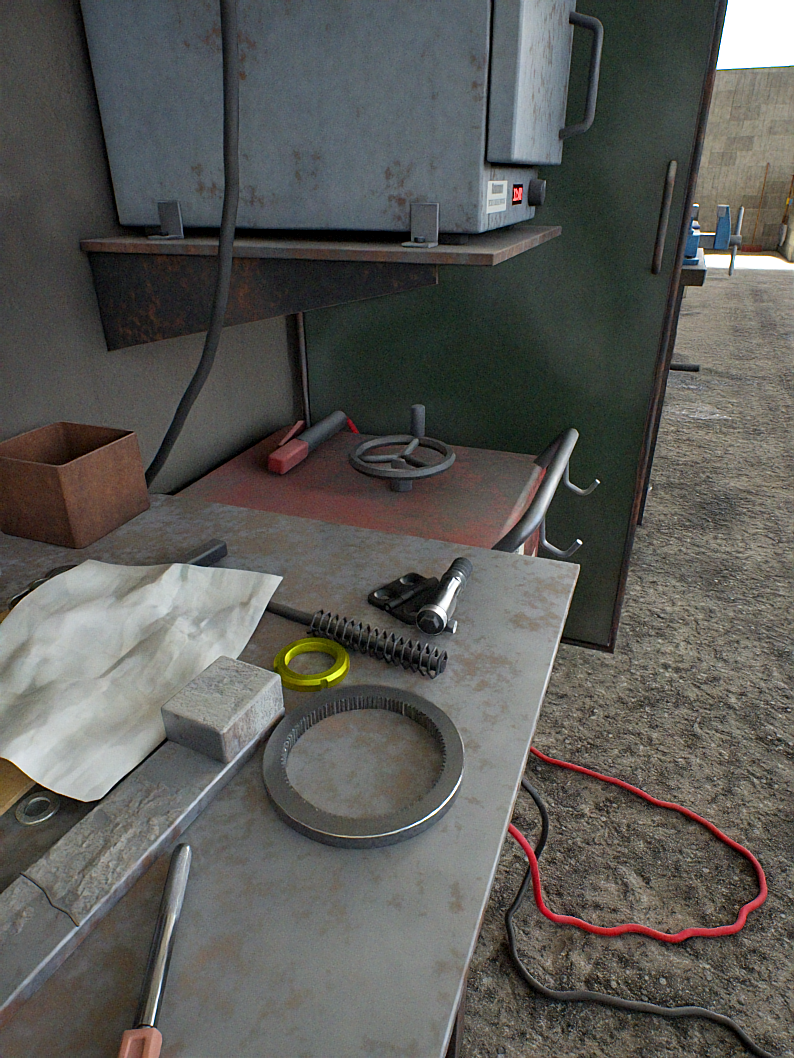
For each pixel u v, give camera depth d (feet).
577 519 4.083
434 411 4.100
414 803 1.273
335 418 3.944
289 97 2.319
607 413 3.745
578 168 3.281
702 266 6.836
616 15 2.977
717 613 6.499
